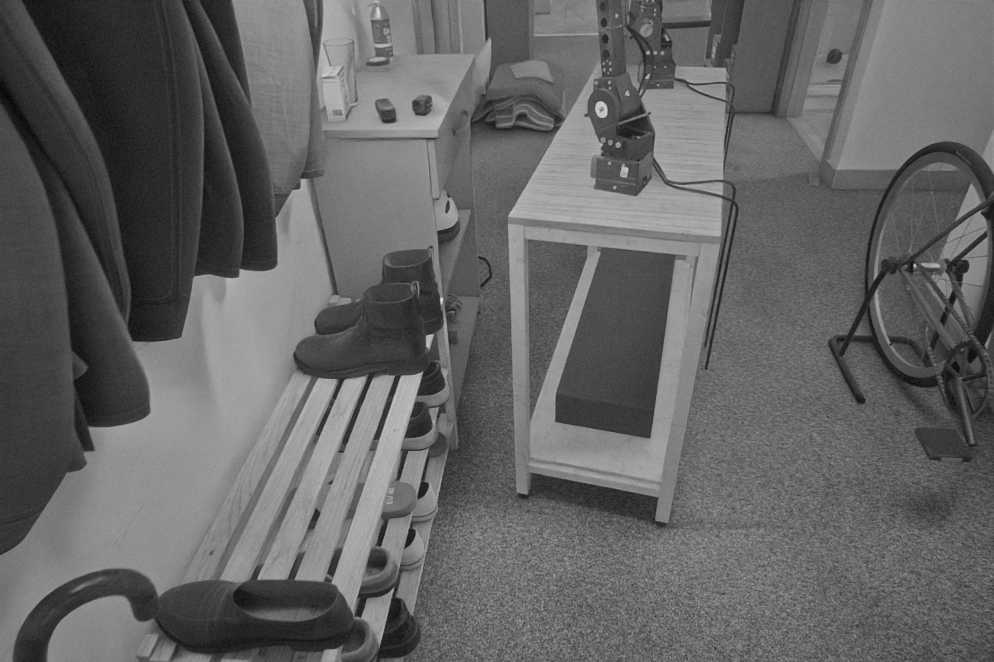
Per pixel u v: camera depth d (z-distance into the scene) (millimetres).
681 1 3303
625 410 1616
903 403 1927
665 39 1811
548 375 1887
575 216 1210
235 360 1183
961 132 2910
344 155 1429
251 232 917
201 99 722
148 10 649
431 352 1738
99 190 583
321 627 863
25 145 534
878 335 2080
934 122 2896
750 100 3975
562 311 2382
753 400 1964
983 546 1534
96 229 628
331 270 1654
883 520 1603
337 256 1588
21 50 480
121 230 768
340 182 1469
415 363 1342
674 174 1344
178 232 784
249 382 1238
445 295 1731
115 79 695
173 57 677
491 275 2586
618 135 1289
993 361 1534
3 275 501
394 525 1286
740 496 1679
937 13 2646
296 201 1429
